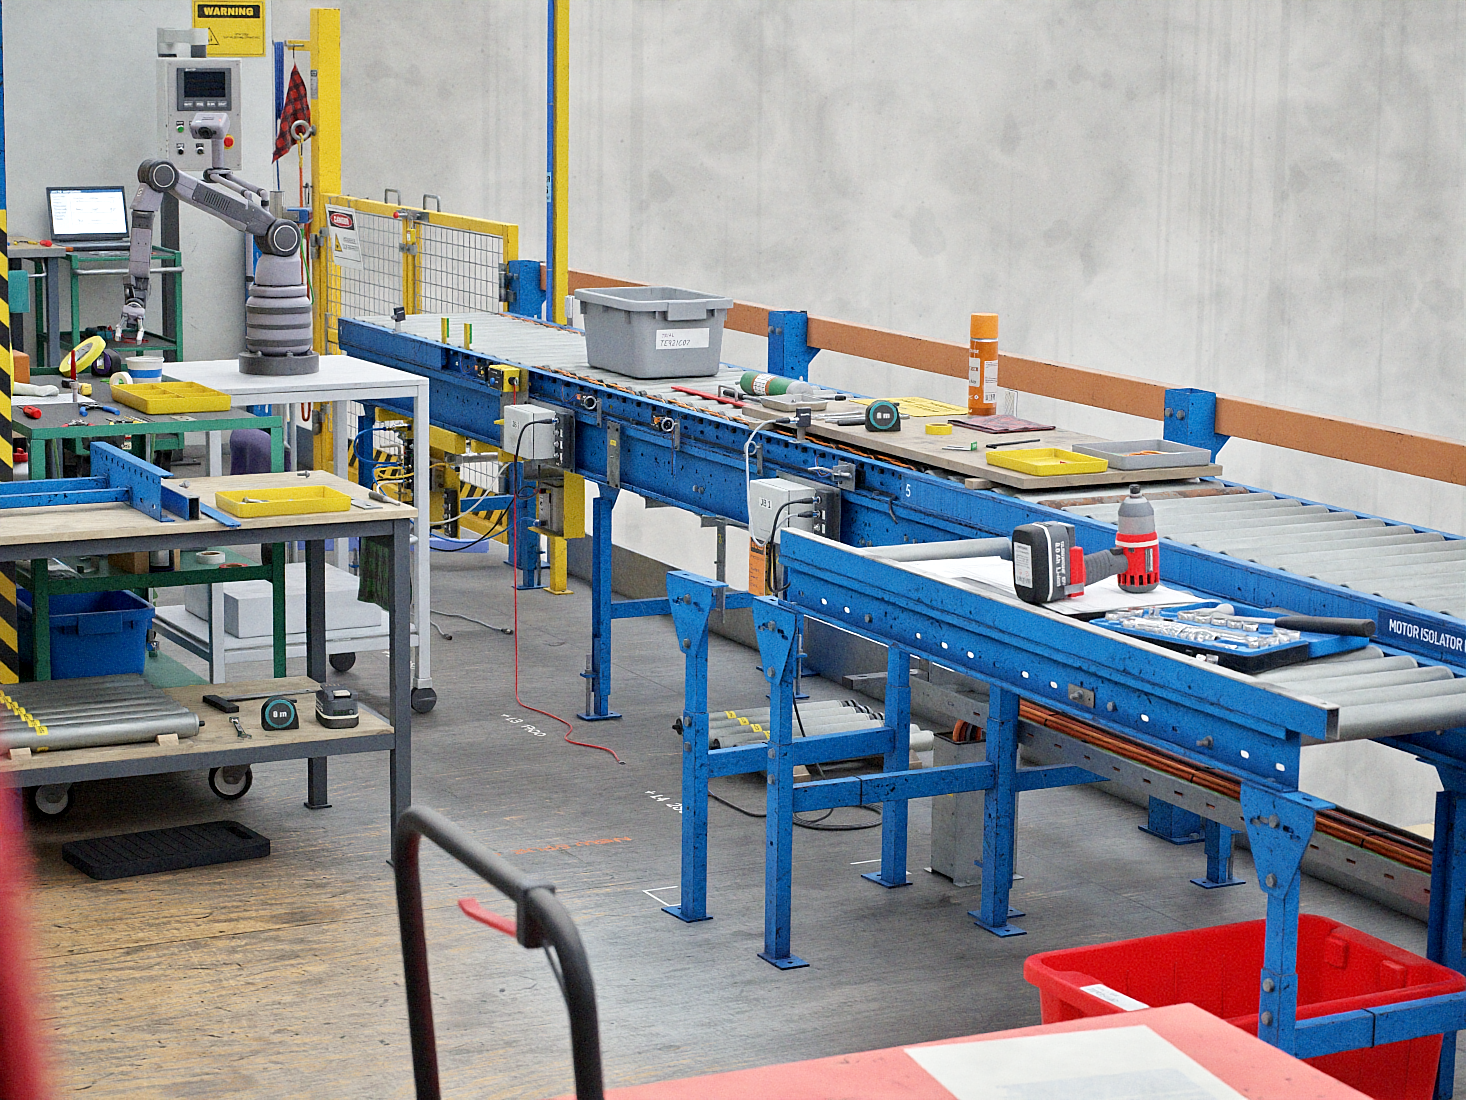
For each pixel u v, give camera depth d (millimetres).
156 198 7423
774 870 5724
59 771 5977
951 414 6863
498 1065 5156
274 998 5487
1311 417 6203
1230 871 6321
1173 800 5550
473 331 8845
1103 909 6116
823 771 7206
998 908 5964
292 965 5679
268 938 5842
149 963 5675
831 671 8194
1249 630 4756
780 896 5727
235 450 7091
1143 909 6120
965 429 6630
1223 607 4980
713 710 7823
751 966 5717
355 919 5974
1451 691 4571
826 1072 3311
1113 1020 3496
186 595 7879
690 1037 5313
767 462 6837
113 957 5707
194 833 6474
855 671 8076
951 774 5873
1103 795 7019
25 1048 383
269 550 9647
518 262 9614
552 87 9105
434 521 8941
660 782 7081
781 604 5635
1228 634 4736
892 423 6570
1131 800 6957
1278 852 4315
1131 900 6181
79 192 11652
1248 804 4371
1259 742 4397
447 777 7096
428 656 7718
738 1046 5270
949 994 5569
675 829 6673
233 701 6509
